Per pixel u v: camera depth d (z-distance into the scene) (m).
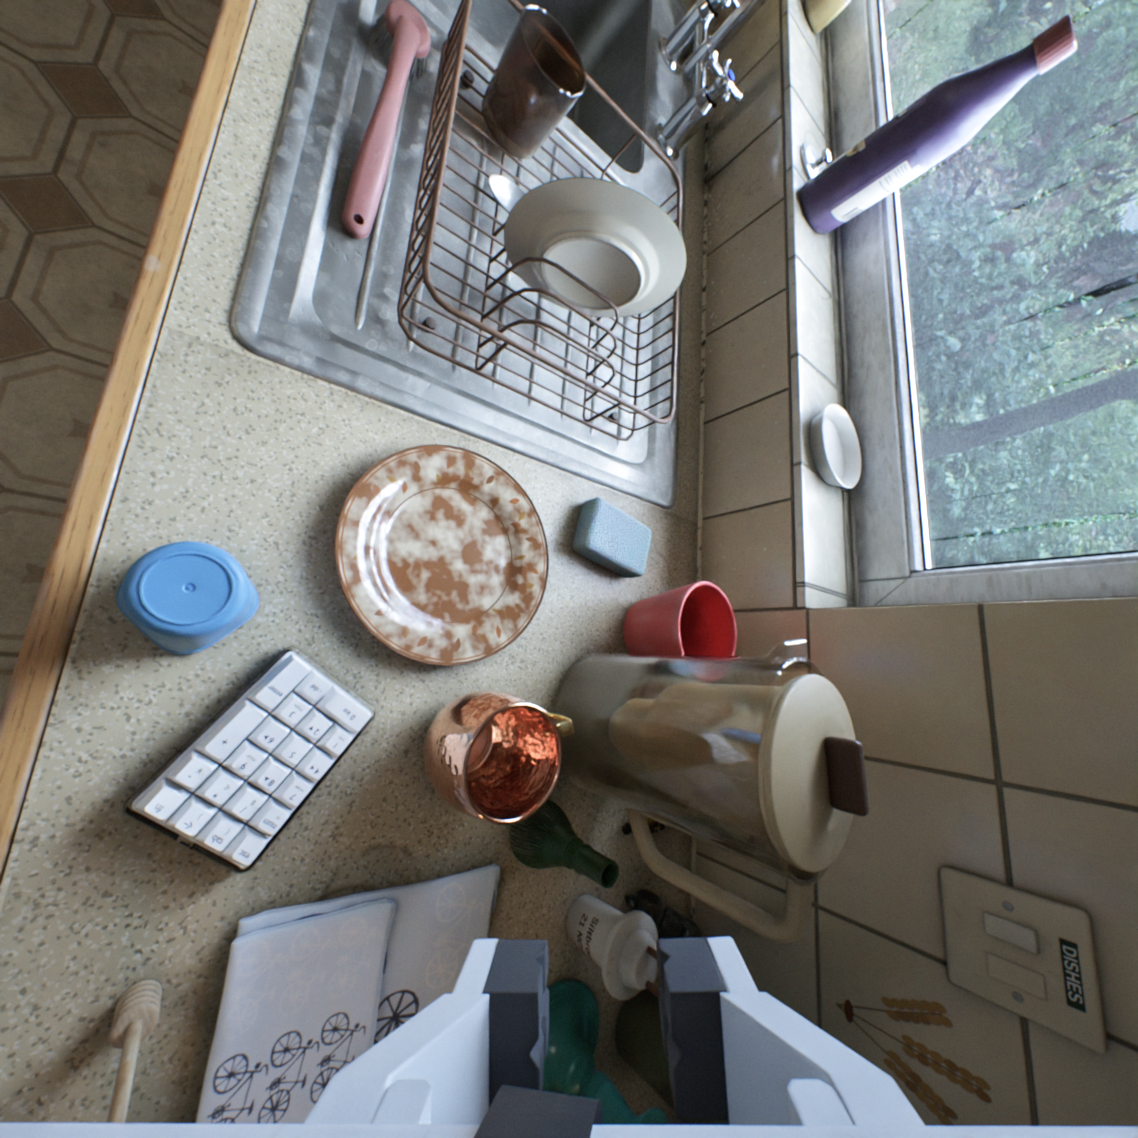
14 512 0.874
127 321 0.312
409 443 0.422
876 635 0.472
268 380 0.359
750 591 0.591
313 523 0.366
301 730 0.324
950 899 0.385
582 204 0.392
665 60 0.760
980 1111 0.357
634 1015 0.478
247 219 0.363
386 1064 0.063
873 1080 0.059
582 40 0.847
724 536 0.637
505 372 0.502
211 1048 0.284
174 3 1.128
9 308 0.900
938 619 0.434
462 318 0.387
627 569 0.537
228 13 0.371
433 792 0.399
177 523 0.315
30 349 0.911
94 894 0.272
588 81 0.525
